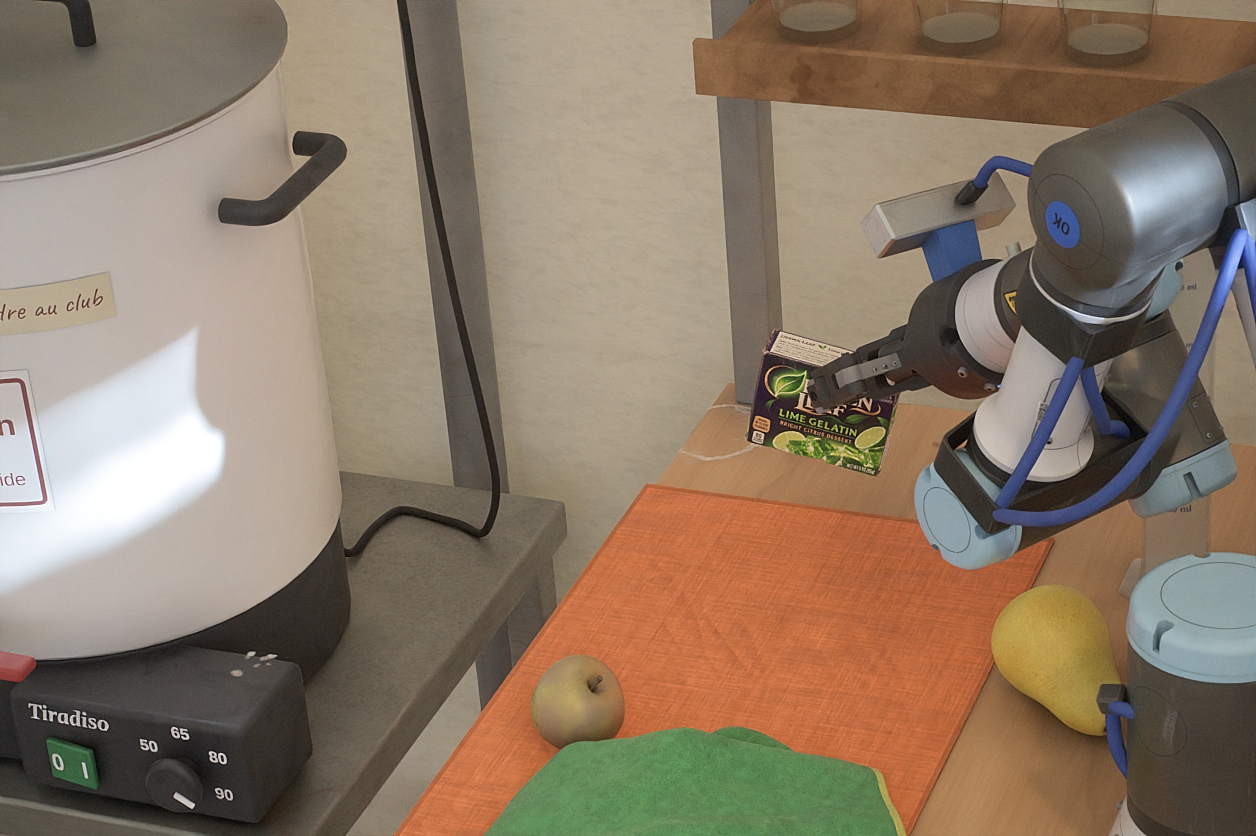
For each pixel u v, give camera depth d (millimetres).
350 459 2467
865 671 1807
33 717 1945
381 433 2442
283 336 1957
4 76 1863
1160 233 1451
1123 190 1438
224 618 1983
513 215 2286
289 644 2040
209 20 1936
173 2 1961
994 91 1790
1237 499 1946
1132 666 1492
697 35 2151
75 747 1937
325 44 2274
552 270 2298
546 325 2326
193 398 1903
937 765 1722
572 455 2379
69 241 1817
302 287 1983
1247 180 1475
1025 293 1519
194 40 1906
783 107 2154
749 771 1686
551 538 2241
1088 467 1601
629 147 2219
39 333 1842
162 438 1902
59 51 1890
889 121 2130
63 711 1933
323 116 2308
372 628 2127
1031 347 1540
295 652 2048
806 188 2181
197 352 1893
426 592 2162
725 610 1875
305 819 1940
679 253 2248
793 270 2219
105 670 1956
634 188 2235
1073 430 1572
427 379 2397
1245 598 1477
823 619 1858
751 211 2019
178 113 1825
